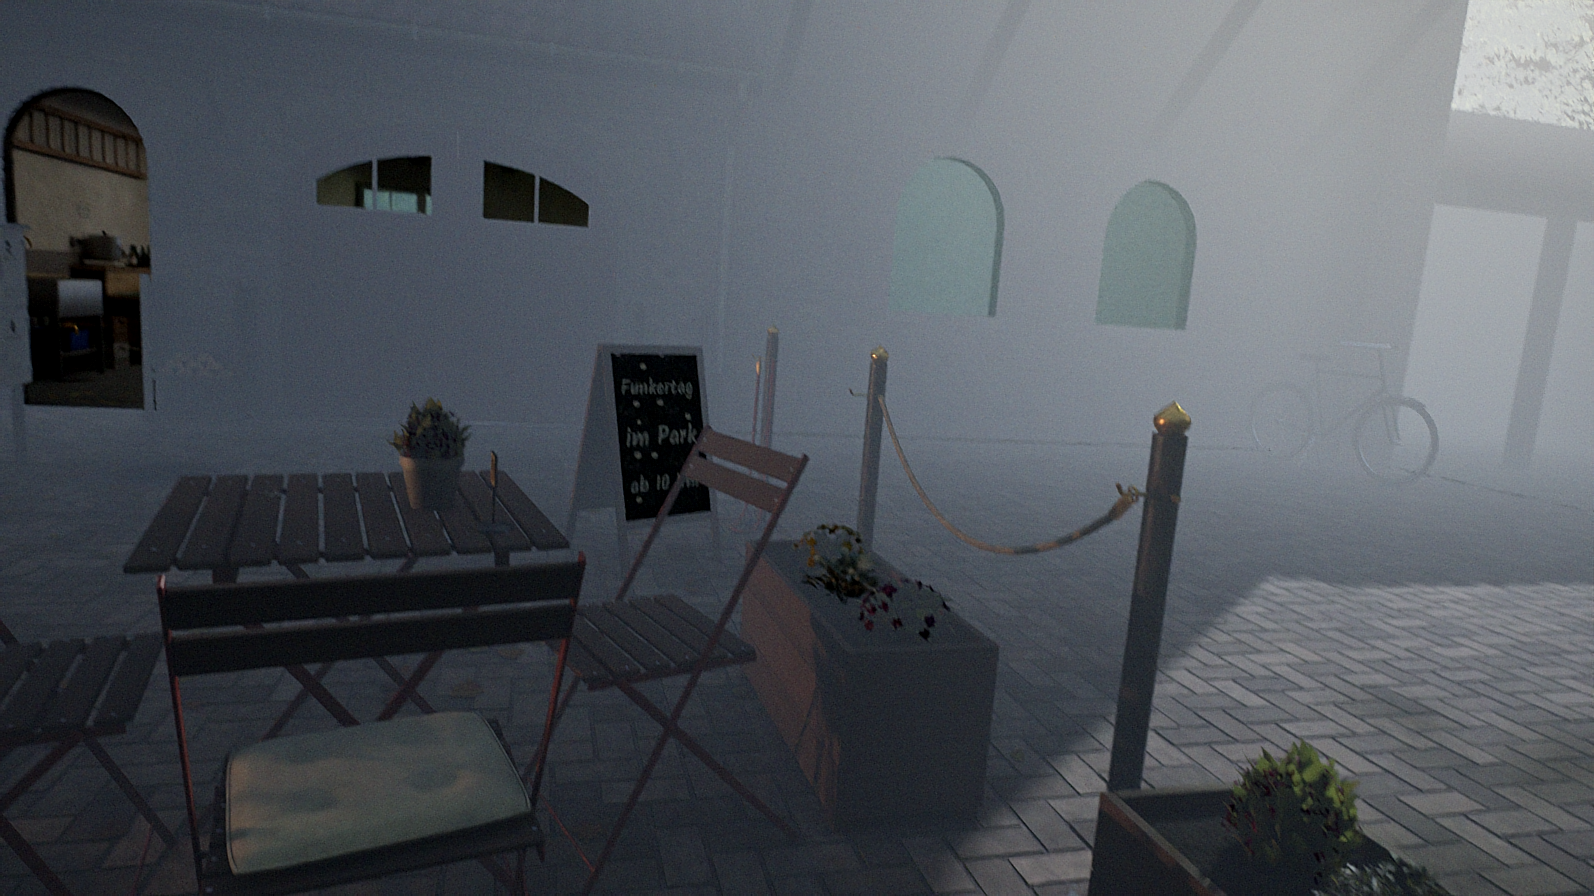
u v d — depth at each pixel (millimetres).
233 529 1547
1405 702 3035
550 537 1579
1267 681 3135
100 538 3788
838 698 2028
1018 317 8393
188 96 6553
